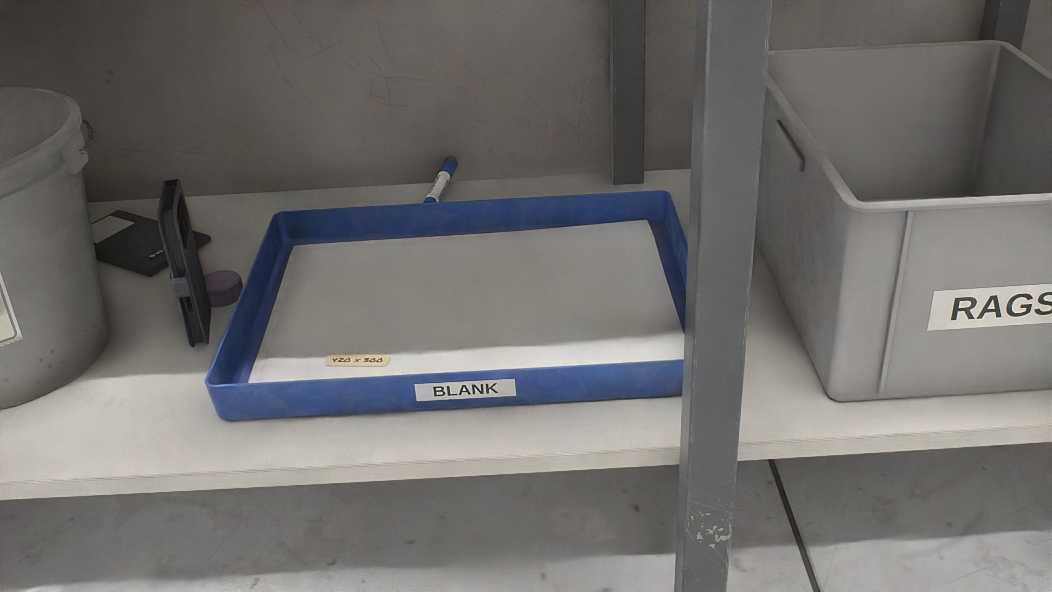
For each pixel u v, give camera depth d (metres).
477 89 1.336
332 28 1.289
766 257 1.118
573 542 1.027
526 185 1.335
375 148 1.375
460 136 1.370
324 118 1.351
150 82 1.317
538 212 1.208
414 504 1.085
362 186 1.404
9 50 1.289
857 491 1.070
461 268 1.127
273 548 1.038
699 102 0.661
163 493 1.118
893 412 0.896
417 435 0.901
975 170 1.213
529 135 1.372
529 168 1.397
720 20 0.619
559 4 1.282
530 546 1.025
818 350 0.934
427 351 0.990
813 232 0.929
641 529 1.038
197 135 1.357
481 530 1.047
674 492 1.082
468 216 1.208
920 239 0.824
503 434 0.896
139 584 1.003
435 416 0.923
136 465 0.882
